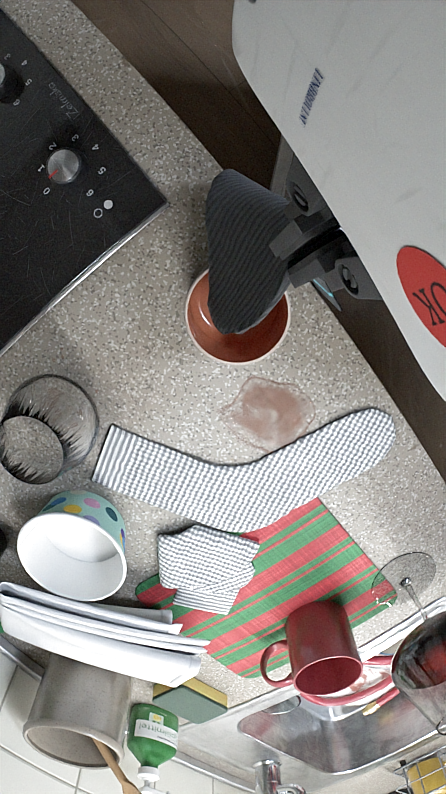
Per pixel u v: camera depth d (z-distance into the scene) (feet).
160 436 1.545
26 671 1.760
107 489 1.592
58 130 1.310
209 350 1.256
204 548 1.586
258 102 4.029
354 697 2.409
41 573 1.483
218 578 1.619
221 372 1.497
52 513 1.379
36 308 1.434
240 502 1.585
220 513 1.595
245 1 0.228
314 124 0.248
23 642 1.796
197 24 3.838
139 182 1.351
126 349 1.480
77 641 1.416
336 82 0.196
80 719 1.316
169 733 1.751
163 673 1.536
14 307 1.433
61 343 1.476
